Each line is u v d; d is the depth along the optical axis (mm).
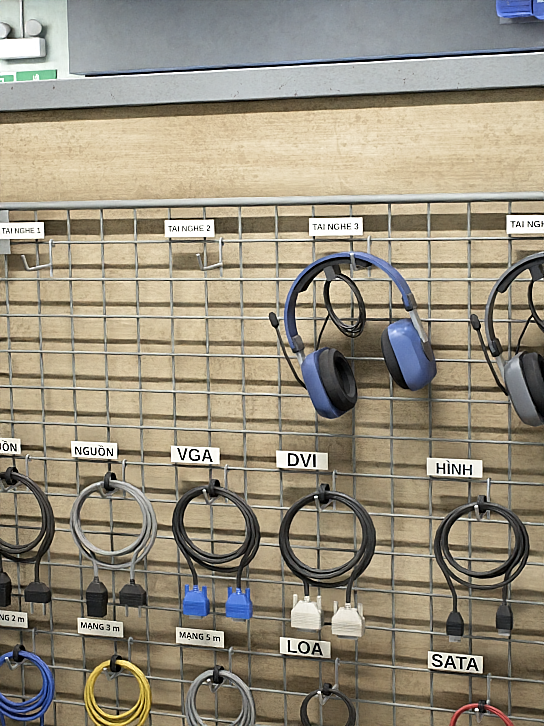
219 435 1851
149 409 1882
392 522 1759
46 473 1927
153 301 1862
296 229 1780
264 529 1844
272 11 6771
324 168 1758
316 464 1775
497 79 1657
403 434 1762
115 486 1836
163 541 1898
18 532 1977
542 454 1703
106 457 1879
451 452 1743
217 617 1883
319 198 1738
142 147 1842
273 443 1825
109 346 1893
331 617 1825
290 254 1787
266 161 1784
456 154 1698
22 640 1974
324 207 1764
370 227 1746
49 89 1864
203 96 1789
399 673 1801
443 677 1780
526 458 1711
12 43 7498
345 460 1793
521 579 1730
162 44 6991
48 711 1993
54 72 7501
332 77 1727
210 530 1871
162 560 1902
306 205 1750
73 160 1879
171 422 1873
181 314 1850
